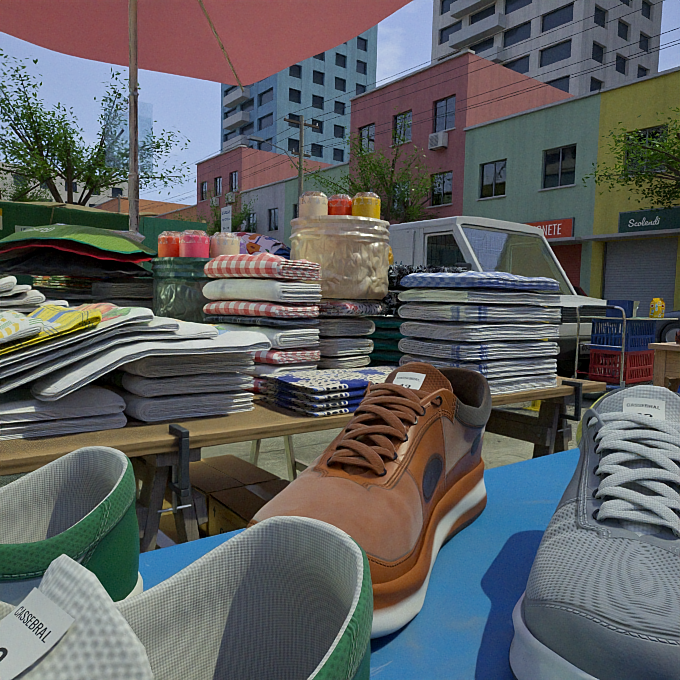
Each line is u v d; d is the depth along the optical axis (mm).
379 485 348
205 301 1341
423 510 372
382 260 1401
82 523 246
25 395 886
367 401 410
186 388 945
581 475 329
